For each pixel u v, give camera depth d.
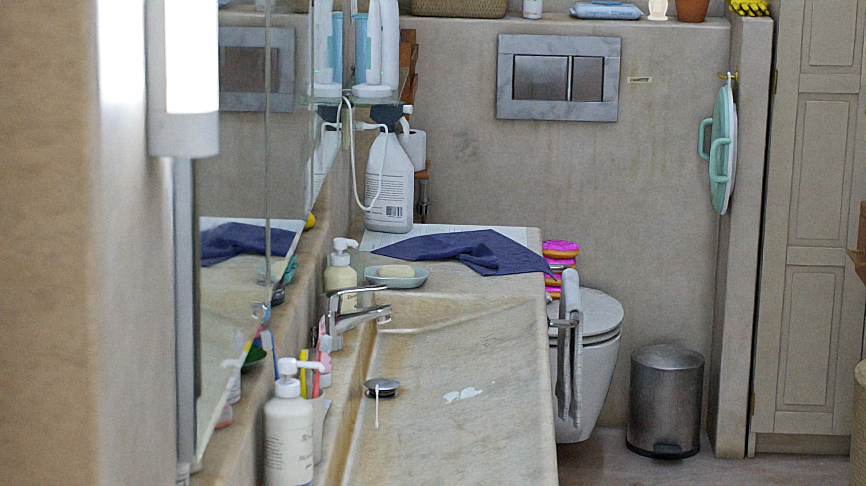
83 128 1.375
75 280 1.405
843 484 4.790
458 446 2.719
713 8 5.058
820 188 4.746
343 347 3.009
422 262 3.546
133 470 1.551
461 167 4.996
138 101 1.523
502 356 3.071
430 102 4.953
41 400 1.431
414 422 2.884
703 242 5.023
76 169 1.383
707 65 4.899
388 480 2.665
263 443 2.364
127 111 1.479
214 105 1.571
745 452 5.000
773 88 4.678
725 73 4.902
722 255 4.921
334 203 3.404
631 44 4.892
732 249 4.799
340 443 2.675
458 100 4.949
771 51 4.665
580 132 4.958
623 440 5.069
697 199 4.993
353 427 2.860
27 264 1.403
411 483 2.631
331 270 3.092
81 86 1.367
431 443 2.767
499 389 2.912
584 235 5.031
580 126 4.954
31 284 1.407
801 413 4.902
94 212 1.394
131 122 1.497
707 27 4.874
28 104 1.371
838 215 4.762
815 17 4.634
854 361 4.859
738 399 4.904
